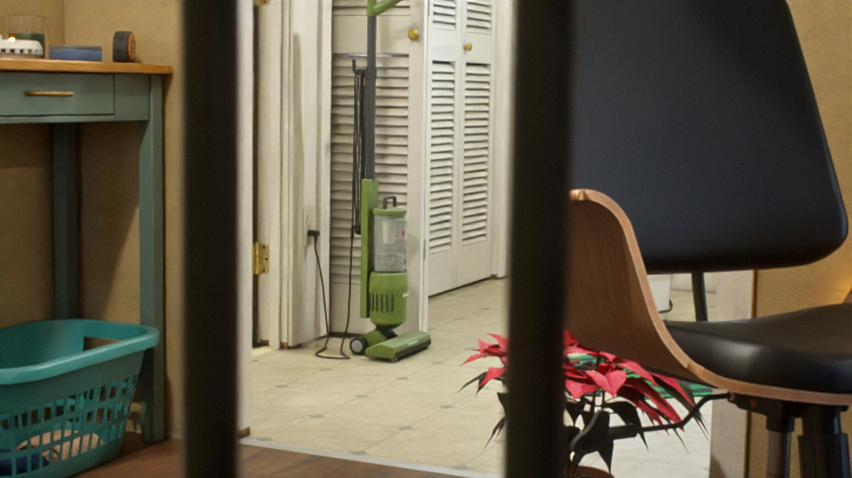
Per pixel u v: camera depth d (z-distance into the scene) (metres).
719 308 2.342
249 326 2.870
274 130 3.792
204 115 0.256
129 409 2.712
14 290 2.804
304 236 3.900
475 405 3.218
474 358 2.249
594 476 2.286
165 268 2.845
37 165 2.845
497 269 5.344
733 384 1.324
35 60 2.398
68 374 2.481
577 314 1.549
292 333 3.857
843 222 1.807
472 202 5.155
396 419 3.069
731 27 1.822
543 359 0.238
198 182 0.257
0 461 2.478
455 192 4.967
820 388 1.353
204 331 0.260
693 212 1.743
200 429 0.263
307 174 3.904
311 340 3.989
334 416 3.087
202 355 0.261
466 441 2.888
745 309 2.320
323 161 3.955
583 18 1.728
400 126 3.959
